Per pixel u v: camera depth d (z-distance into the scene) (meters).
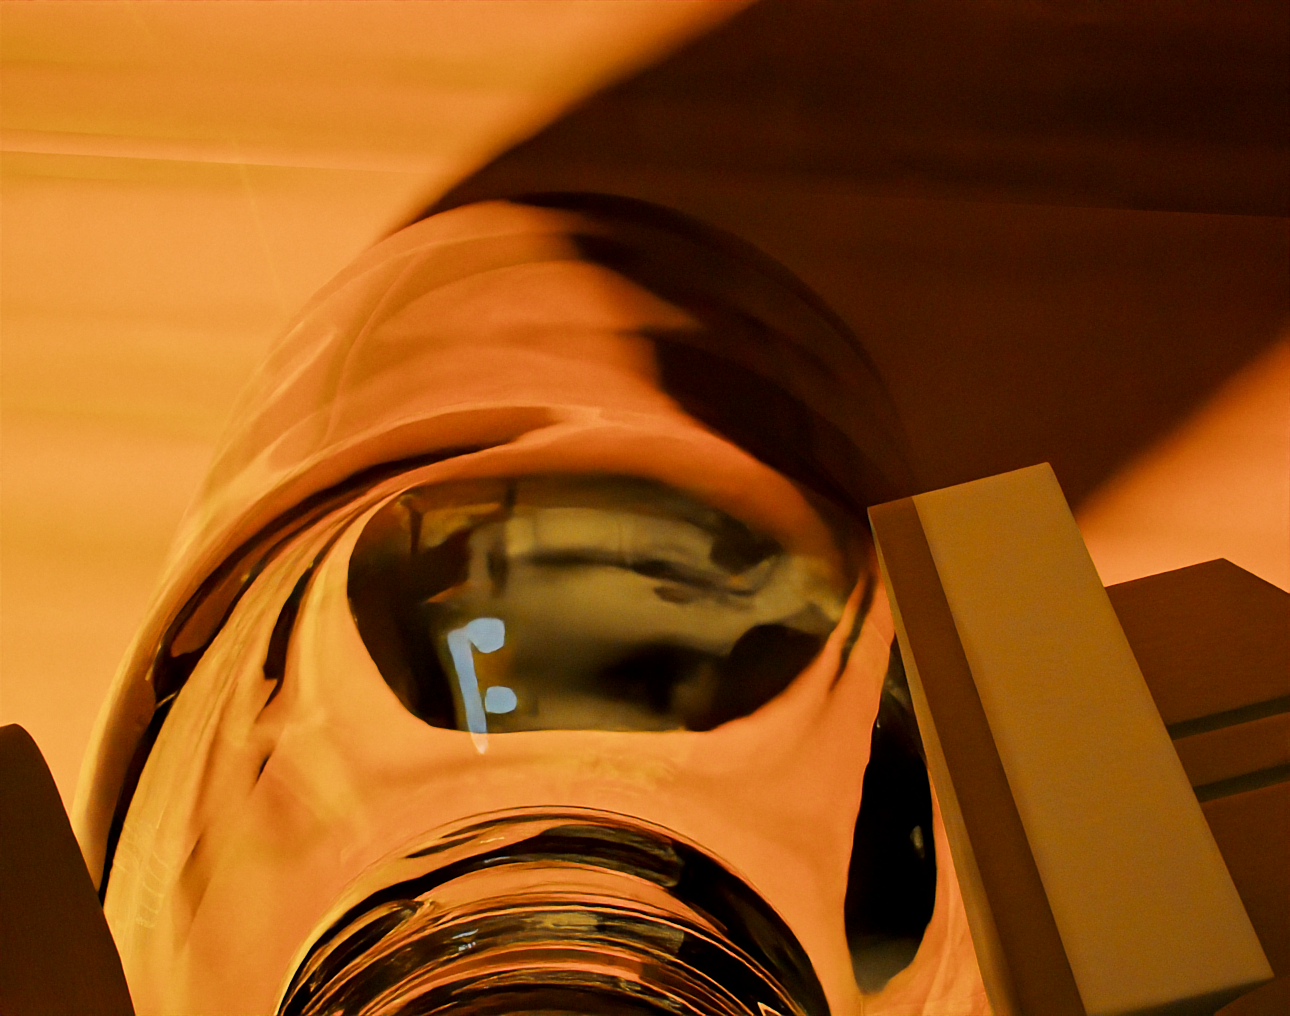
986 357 0.196
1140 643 0.114
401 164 0.193
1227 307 0.196
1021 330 0.196
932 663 0.108
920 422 0.197
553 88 0.192
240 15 0.191
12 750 0.121
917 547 0.116
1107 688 0.104
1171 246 0.195
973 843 0.098
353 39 0.191
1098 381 0.197
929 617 0.111
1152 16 0.191
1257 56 0.192
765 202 0.194
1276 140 0.193
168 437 0.197
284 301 0.195
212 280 0.194
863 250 0.195
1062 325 0.196
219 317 0.195
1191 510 0.199
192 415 0.197
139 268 0.194
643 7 0.191
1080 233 0.195
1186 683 0.111
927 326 0.196
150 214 0.193
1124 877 0.095
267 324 0.195
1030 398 0.197
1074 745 0.102
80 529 0.198
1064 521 0.115
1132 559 0.200
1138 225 0.195
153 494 0.198
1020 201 0.194
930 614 0.111
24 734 0.123
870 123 0.193
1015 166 0.193
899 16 0.191
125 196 0.193
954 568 0.114
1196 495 0.199
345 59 0.191
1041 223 0.194
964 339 0.196
